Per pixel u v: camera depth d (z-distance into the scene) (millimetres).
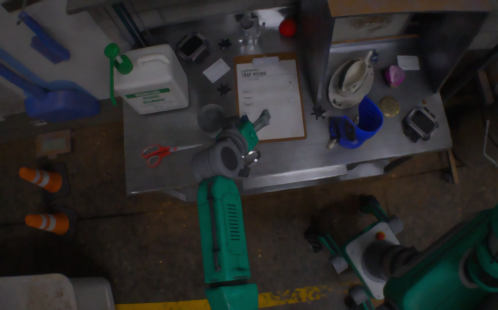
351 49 1300
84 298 1504
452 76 2185
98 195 2114
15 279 1398
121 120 2203
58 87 1607
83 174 2150
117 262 2011
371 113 1043
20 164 2185
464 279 727
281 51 1308
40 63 1367
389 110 1230
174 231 2047
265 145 1224
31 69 1393
